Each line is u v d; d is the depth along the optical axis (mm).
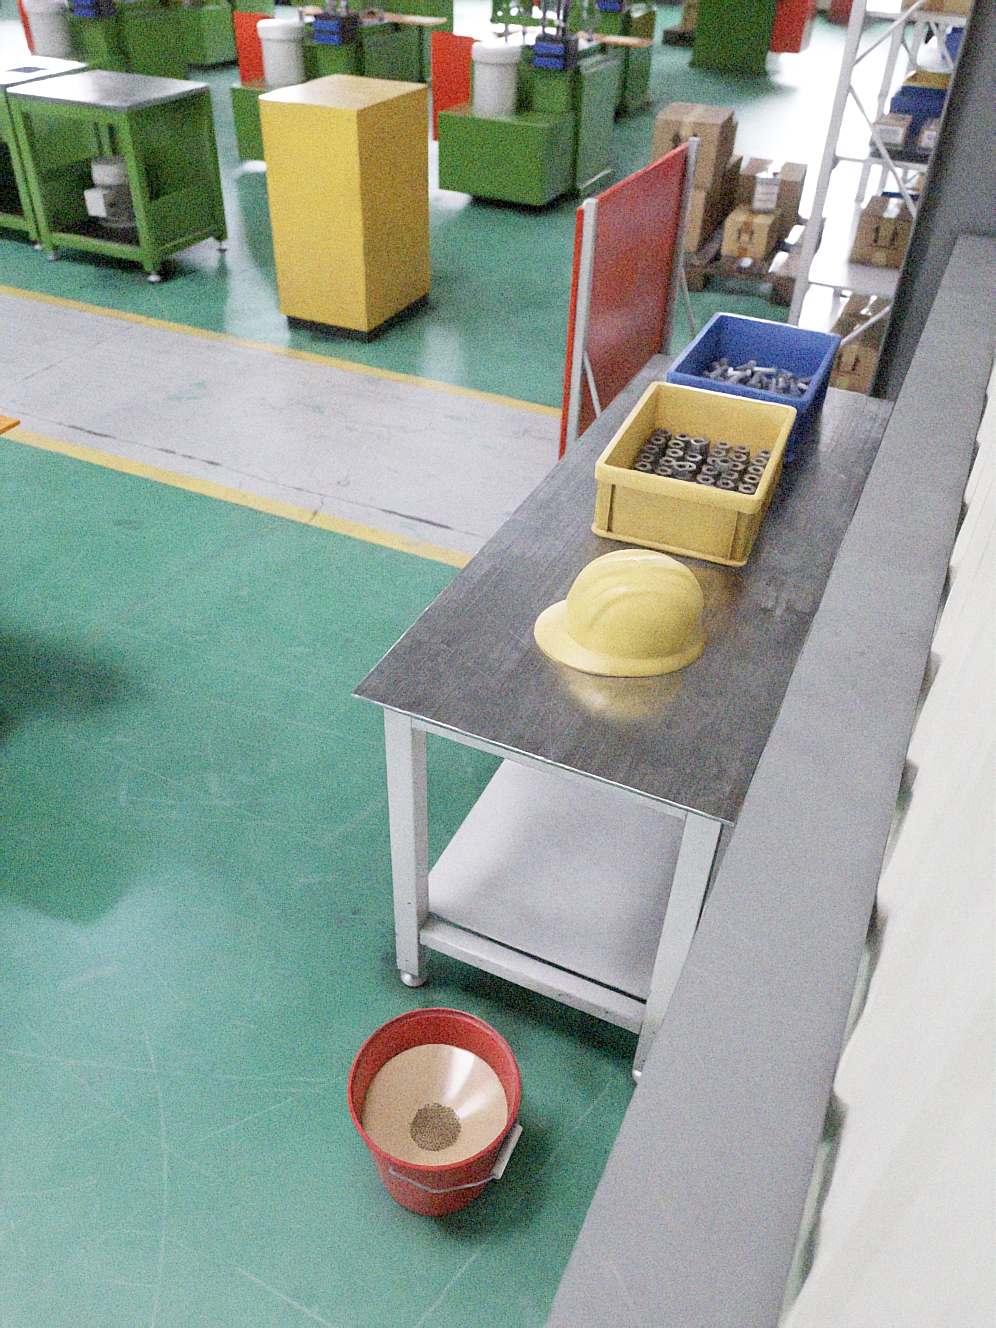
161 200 5080
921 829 947
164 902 2224
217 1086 1904
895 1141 520
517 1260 1685
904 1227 515
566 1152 1827
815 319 5026
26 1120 1843
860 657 1329
